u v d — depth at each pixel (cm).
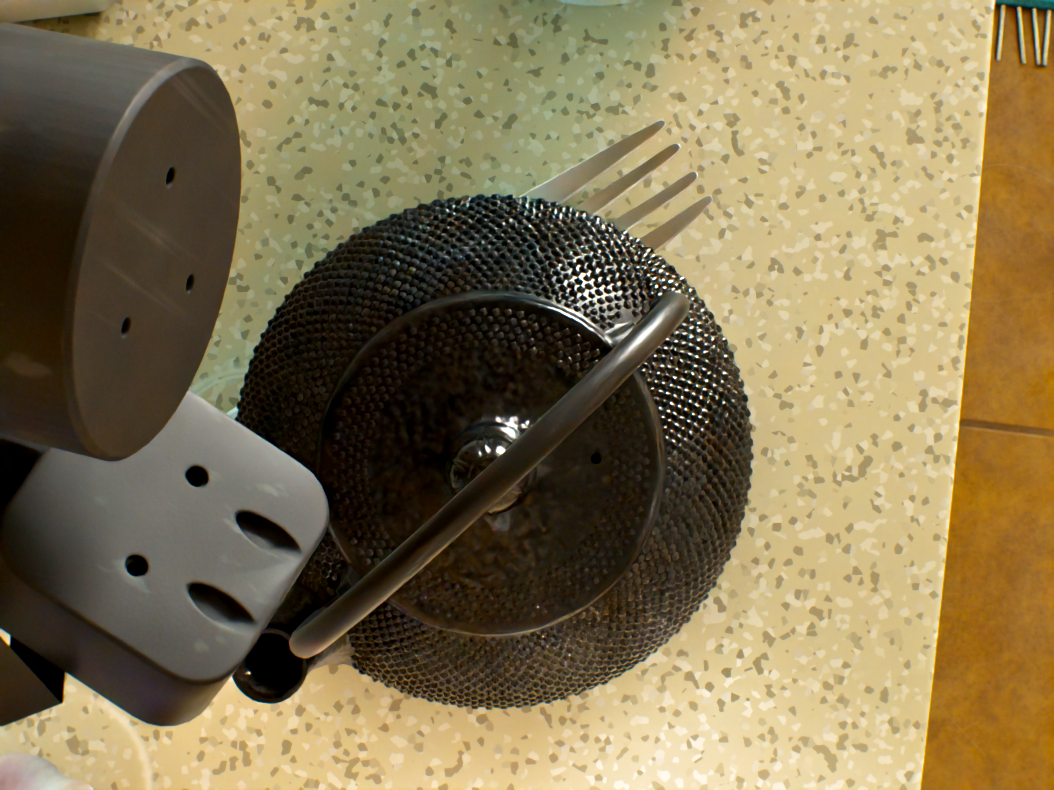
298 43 62.9
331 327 54.6
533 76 62.7
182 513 38.4
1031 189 155.5
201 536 38.4
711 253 61.8
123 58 33.2
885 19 62.8
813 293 61.6
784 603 60.3
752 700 59.9
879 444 60.9
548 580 53.5
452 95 62.6
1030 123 156.3
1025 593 151.1
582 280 54.5
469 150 62.4
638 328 48.8
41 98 32.3
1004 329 154.0
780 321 61.5
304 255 61.9
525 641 54.4
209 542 38.4
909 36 62.7
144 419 35.1
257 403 55.9
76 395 32.3
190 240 35.3
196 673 37.3
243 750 59.8
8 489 38.8
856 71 62.6
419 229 55.8
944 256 61.7
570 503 53.3
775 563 60.5
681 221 60.3
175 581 37.8
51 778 57.0
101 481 38.1
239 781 59.7
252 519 39.0
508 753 59.7
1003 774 149.1
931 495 60.7
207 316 36.7
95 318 32.4
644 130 60.5
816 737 59.7
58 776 57.2
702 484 54.8
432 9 63.0
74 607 37.0
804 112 62.4
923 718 59.7
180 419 39.2
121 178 32.1
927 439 60.9
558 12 63.0
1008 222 155.2
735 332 61.5
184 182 34.5
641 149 62.3
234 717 60.0
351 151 62.4
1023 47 156.8
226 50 62.9
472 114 62.5
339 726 59.9
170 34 63.0
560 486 53.2
